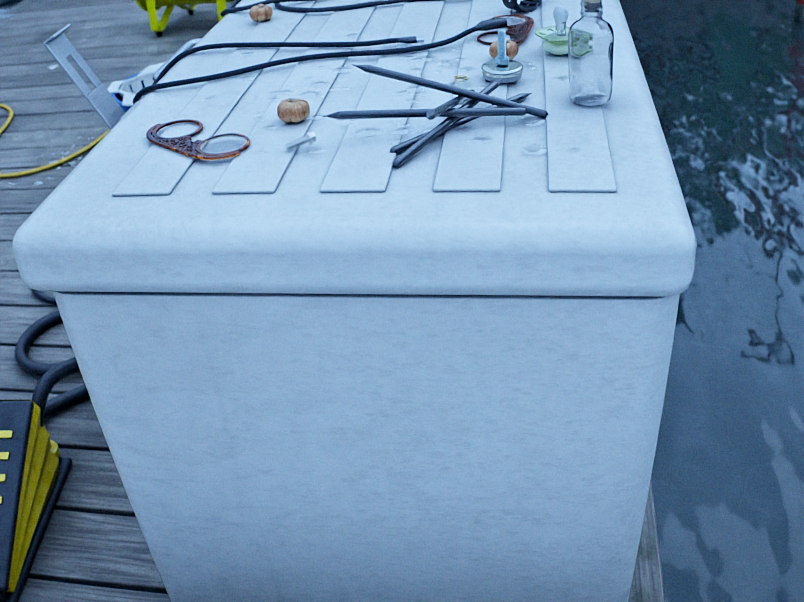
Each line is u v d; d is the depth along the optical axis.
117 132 0.842
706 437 1.932
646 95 0.855
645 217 0.647
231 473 0.809
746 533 1.693
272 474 0.804
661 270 0.641
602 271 0.646
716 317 2.306
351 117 0.760
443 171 0.718
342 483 0.802
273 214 0.679
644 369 0.705
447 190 0.693
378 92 0.875
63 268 0.688
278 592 0.900
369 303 0.693
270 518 0.838
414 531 0.828
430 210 0.671
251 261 0.669
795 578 1.587
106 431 0.804
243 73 0.945
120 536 1.165
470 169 0.719
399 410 0.749
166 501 0.840
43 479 1.191
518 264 0.649
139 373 0.755
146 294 0.709
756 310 2.322
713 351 2.187
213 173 0.747
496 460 0.770
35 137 2.396
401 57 0.962
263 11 1.107
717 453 1.887
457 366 0.718
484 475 0.780
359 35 1.045
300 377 0.739
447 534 0.826
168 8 3.172
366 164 0.737
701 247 2.602
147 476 0.824
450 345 0.708
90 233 0.678
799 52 4.065
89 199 0.722
